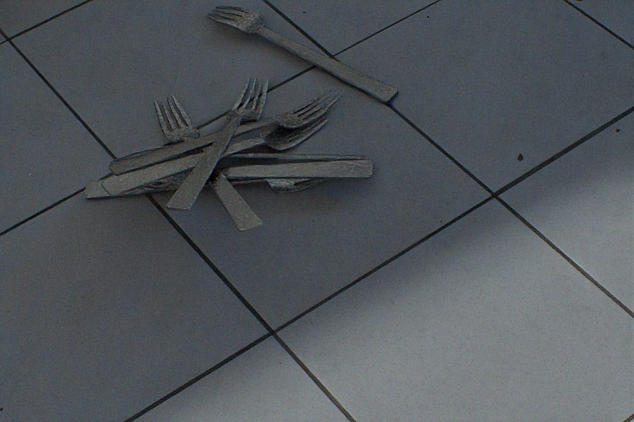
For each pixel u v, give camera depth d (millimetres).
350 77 1042
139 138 1015
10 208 972
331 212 951
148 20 1114
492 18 1090
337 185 969
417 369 852
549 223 932
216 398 846
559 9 1094
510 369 848
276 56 1071
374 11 1104
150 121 1027
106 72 1071
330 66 1051
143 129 1022
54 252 939
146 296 907
